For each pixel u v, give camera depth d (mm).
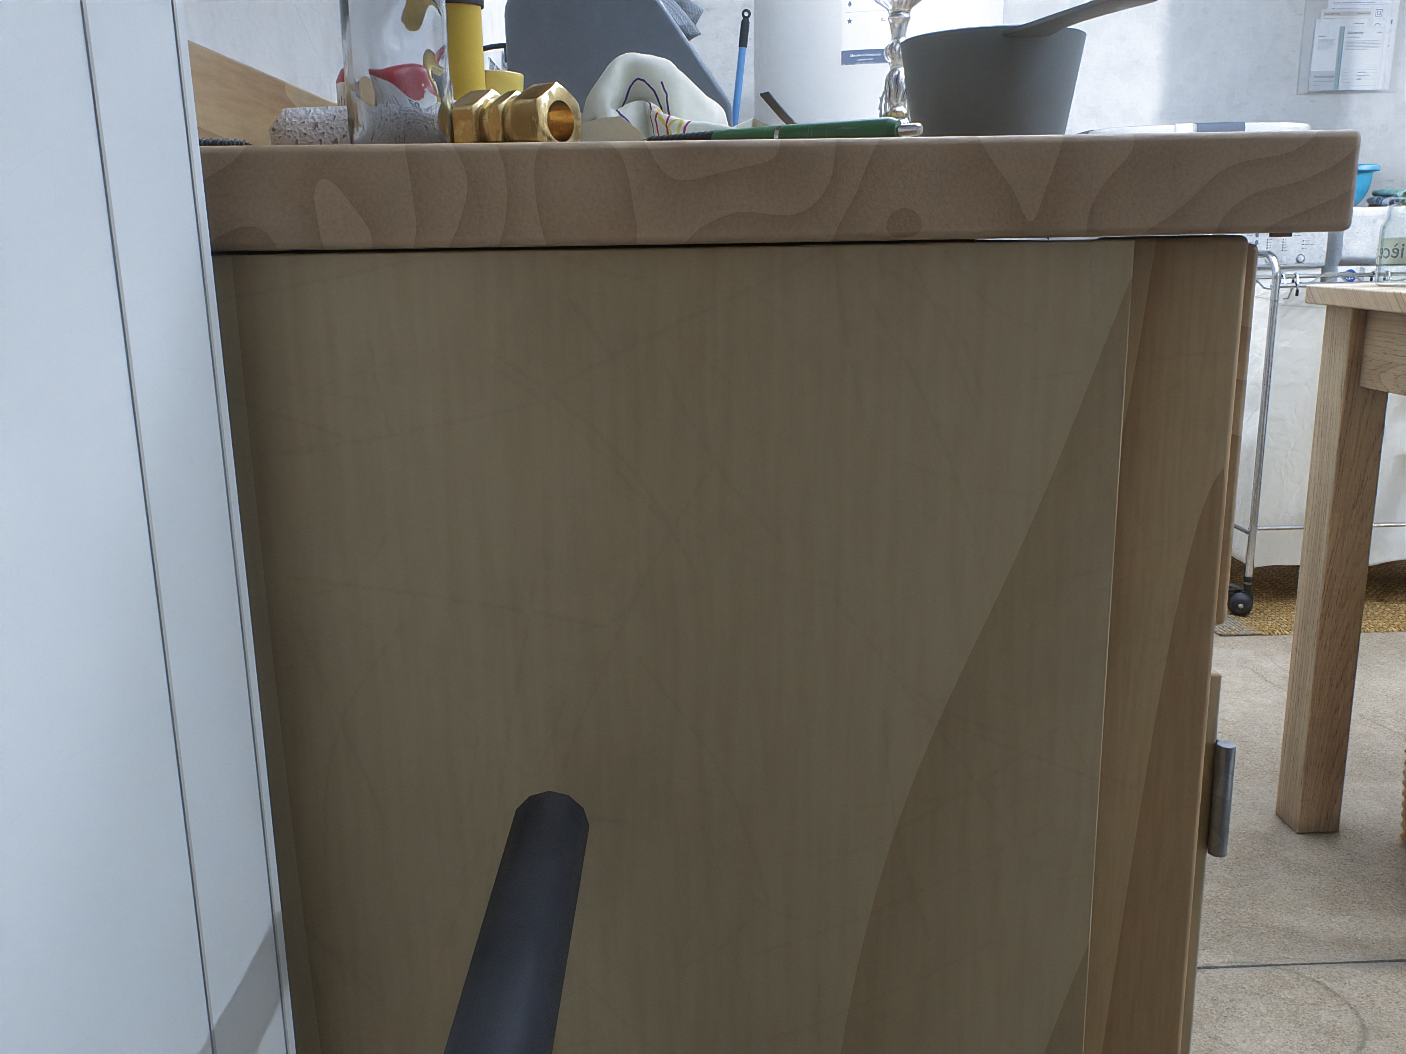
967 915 487
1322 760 1669
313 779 461
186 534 366
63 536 289
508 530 442
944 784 473
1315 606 1627
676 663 457
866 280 427
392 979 481
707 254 423
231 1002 394
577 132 514
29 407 275
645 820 471
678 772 467
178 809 354
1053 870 484
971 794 475
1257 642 2465
